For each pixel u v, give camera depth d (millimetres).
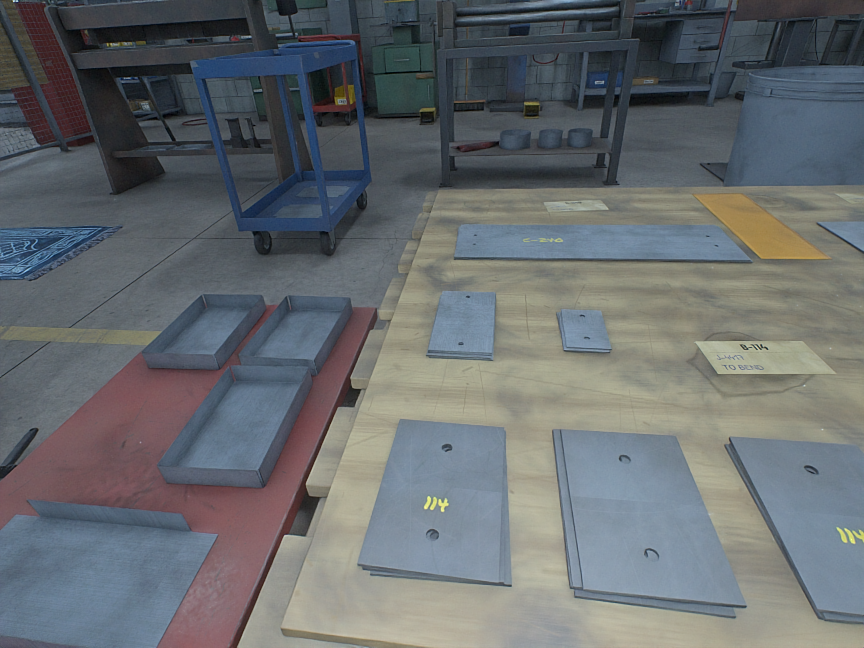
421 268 760
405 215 2702
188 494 870
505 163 3544
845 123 1616
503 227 874
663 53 5262
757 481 376
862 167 1697
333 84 6214
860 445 415
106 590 725
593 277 703
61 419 1387
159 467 868
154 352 1233
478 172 3375
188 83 6455
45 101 4597
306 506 1090
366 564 335
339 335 1286
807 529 340
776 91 1705
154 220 2860
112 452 969
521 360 543
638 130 4260
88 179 3804
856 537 333
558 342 569
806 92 1630
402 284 742
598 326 580
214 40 6114
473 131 4612
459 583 332
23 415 1411
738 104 5082
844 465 384
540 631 304
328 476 432
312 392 1096
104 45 5262
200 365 1184
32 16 4511
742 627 299
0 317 1932
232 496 861
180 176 3729
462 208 990
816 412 451
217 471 857
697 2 5160
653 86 5182
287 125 2652
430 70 5161
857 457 390
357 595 329
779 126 1731
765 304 616
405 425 449
